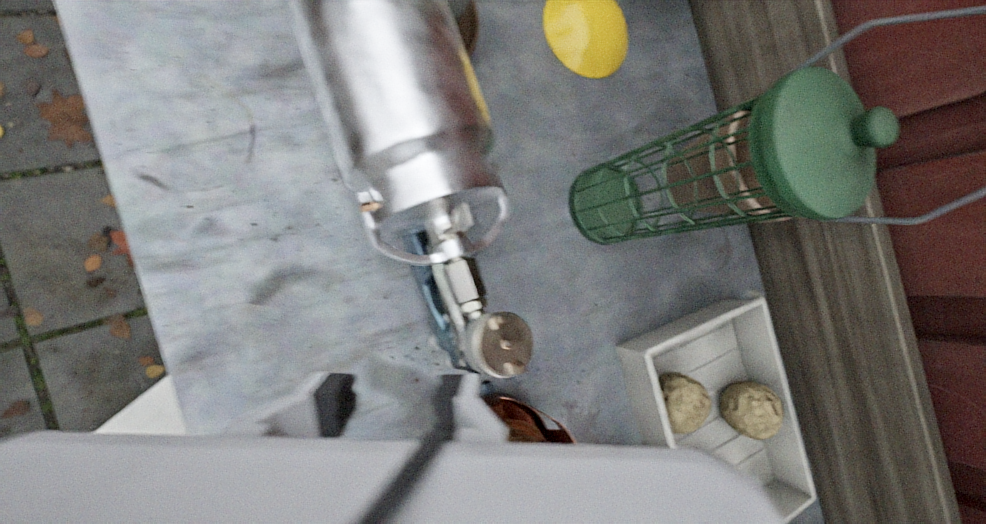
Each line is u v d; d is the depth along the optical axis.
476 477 0.093
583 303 0.402
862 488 0.452
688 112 0.472
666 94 0.462
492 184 0.233
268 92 0.314
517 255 0.380
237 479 0.096
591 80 0.425
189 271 0.287
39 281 0.892
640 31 0.454
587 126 0.419
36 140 0.907
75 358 0.903
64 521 0.087
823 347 0.450
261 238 0.305
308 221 0.318
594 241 0.406
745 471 0.459
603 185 0.411
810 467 0.502
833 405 0.457
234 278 0.297
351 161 0.224
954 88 0.334
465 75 0.235
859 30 0.206
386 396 0.329
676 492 0.087
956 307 0.380
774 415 0.403
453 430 0.142
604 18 0.399
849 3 0.378
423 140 0.213
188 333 0.285
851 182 0.225
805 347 0.468
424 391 0.340
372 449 0.104
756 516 0.081
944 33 0.331
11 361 0.867
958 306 0.379
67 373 0.897
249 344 0.297
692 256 0.458
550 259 0.392
